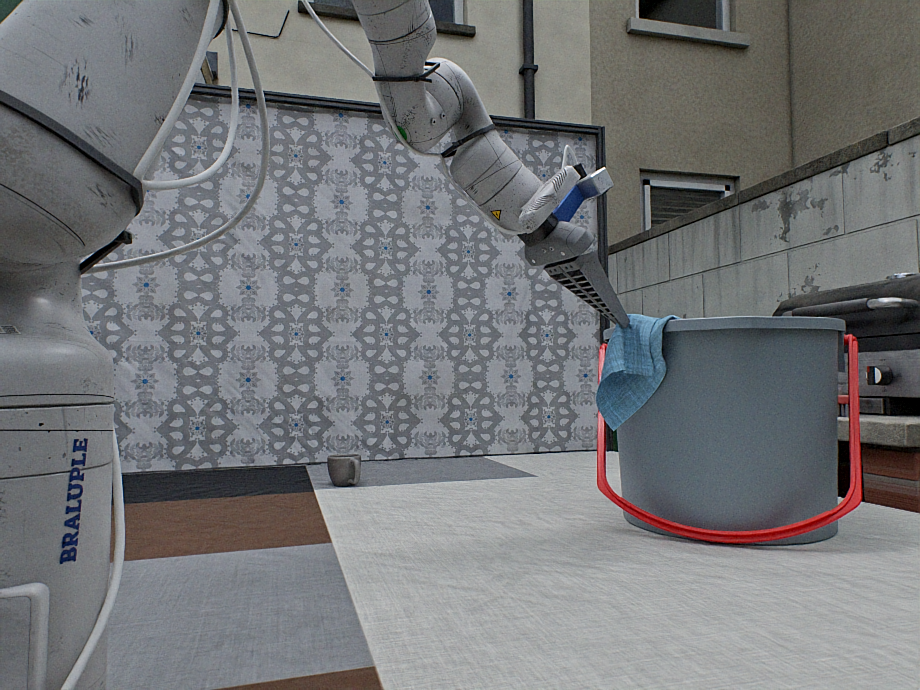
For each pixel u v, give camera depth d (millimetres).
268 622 531
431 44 653
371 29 631
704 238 2620
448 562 695
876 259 1880
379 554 732
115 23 315
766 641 481
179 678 435
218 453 1504
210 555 742
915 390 1162
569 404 1747
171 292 1487
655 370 788
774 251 2257
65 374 300
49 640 290
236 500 1089
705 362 758
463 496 1089
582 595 584
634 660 450
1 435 281
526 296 1730
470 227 1699
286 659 460
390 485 1217
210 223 1526
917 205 1766
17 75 281
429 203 1666
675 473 787
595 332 1773
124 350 1456
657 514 809
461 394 1667
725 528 758
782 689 409
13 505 282
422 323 1644
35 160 280
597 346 1772
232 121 457
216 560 721
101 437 320
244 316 1531
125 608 573
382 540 796
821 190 2068
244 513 978
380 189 1637
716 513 761
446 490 1152
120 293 1461
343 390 1578
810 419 760
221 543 797
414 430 1632
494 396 1685
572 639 486
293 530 859
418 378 1638
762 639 485
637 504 841
